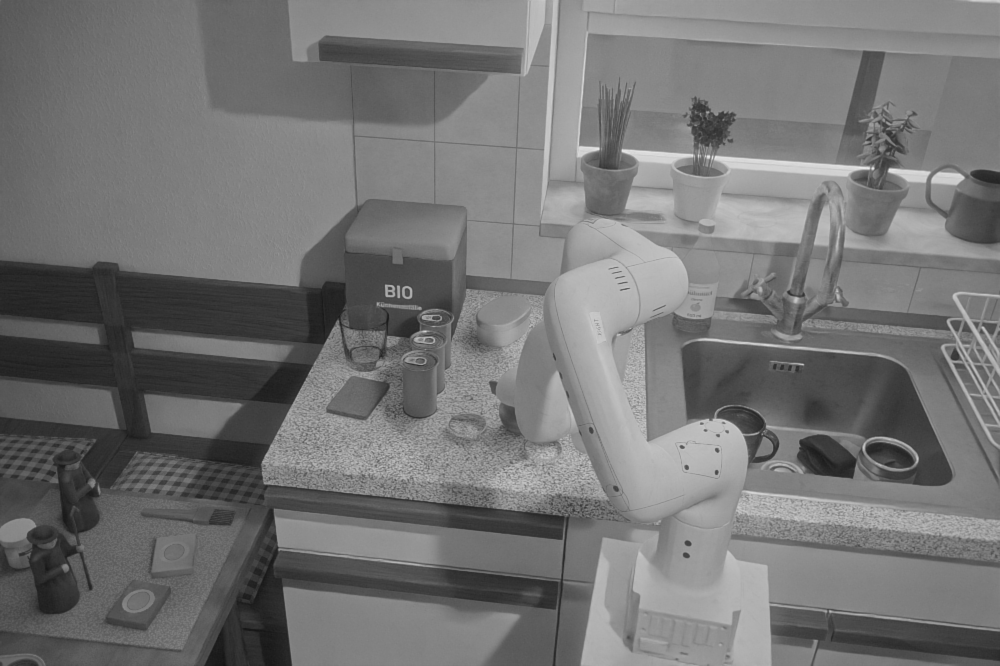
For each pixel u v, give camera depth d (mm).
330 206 1824
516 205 1769
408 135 1725
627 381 1597
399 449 1421
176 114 1765
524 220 1783
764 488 1365
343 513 1394
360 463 1390
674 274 1022
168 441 2123
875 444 1471
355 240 1606
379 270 1630
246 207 1847
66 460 1425
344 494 1400
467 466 1392
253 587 1738
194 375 2024
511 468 1392
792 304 1686
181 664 1282
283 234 1868
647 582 1106
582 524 1394
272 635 1731
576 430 1212
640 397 1558
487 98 1671
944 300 1762
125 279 1919
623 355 1499
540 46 1614
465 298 1824
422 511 1375
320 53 1301
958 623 1404
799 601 1419
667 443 993
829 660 1474
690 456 983
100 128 1799
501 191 1758
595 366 957
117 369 2036
